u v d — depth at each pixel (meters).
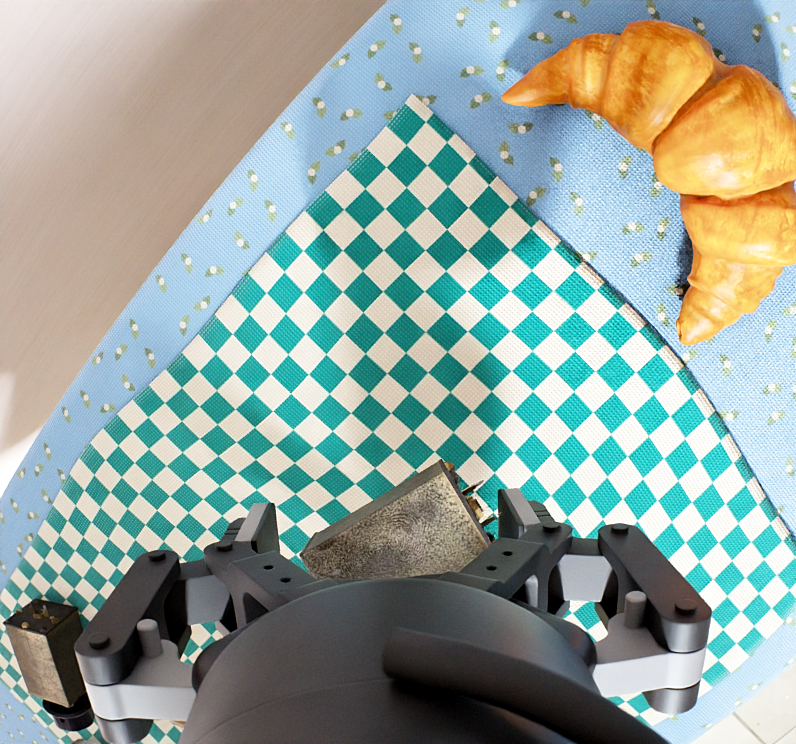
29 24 0.322
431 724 0.068
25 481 0.352
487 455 0.299
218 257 0.305
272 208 0.296
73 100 0.426
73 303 0.689
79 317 0.729
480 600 0.101
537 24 0.260
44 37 0.345
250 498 0.325
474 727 0.068
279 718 0.072
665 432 0.282
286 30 0.590
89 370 0.332
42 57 0.359
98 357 0.329
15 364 0.671
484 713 0.071
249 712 0.077
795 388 0.269
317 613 0.097
